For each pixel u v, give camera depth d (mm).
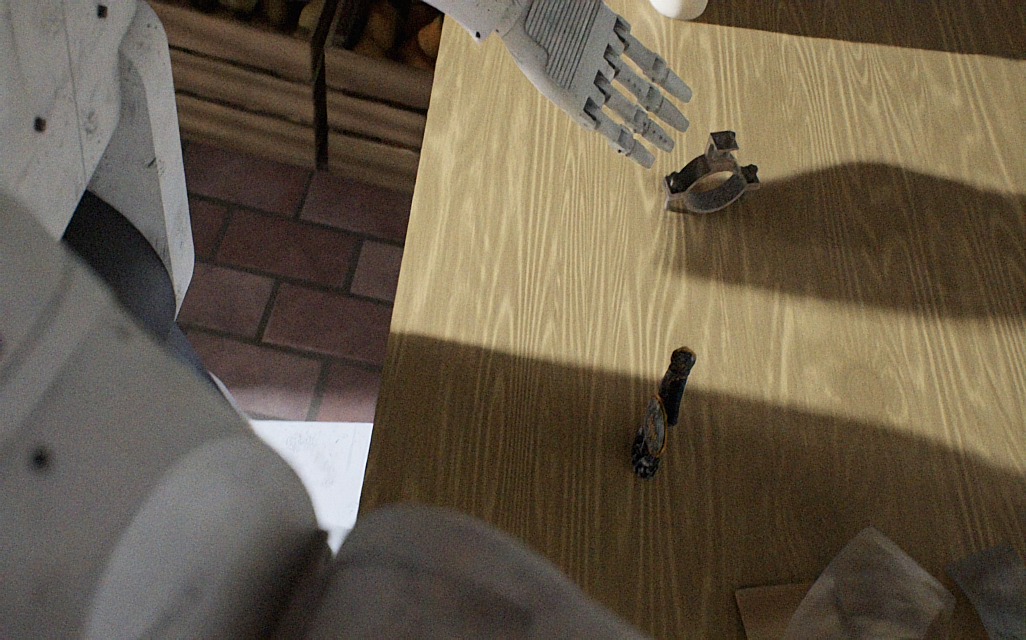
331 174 1837
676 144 902
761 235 850
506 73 925
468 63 925
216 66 1712
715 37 1002
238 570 228
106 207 608
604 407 724
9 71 417
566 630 218
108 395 198
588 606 224
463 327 747
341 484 1047
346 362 1607
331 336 1631
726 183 863
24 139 438
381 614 223
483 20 717
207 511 213
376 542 235
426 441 686
